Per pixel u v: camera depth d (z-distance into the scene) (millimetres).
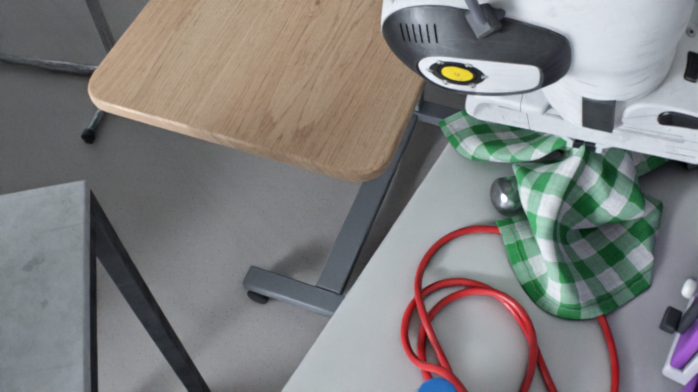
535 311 665
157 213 1817
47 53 2155
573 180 644
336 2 972
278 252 1743
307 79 895
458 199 736
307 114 864
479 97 558
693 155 557
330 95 879
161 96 889
